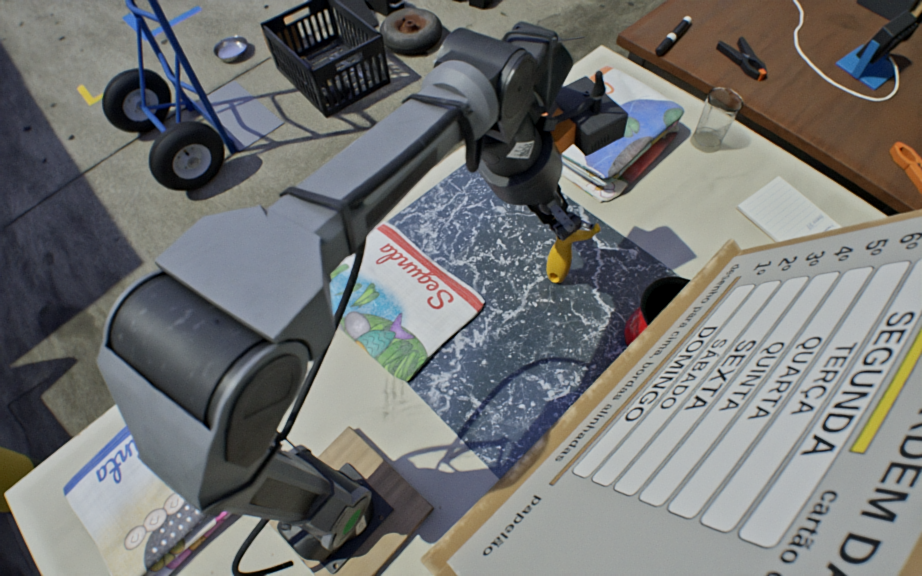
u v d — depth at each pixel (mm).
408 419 664
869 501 225
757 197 801
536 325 718
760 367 373
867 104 906
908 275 335
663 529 305
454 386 681
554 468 447
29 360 1568
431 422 661
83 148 2032
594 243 780
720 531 275
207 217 271
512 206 822
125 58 2317
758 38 1007
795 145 888
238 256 256
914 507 206
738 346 415
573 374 681
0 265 1762
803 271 440
